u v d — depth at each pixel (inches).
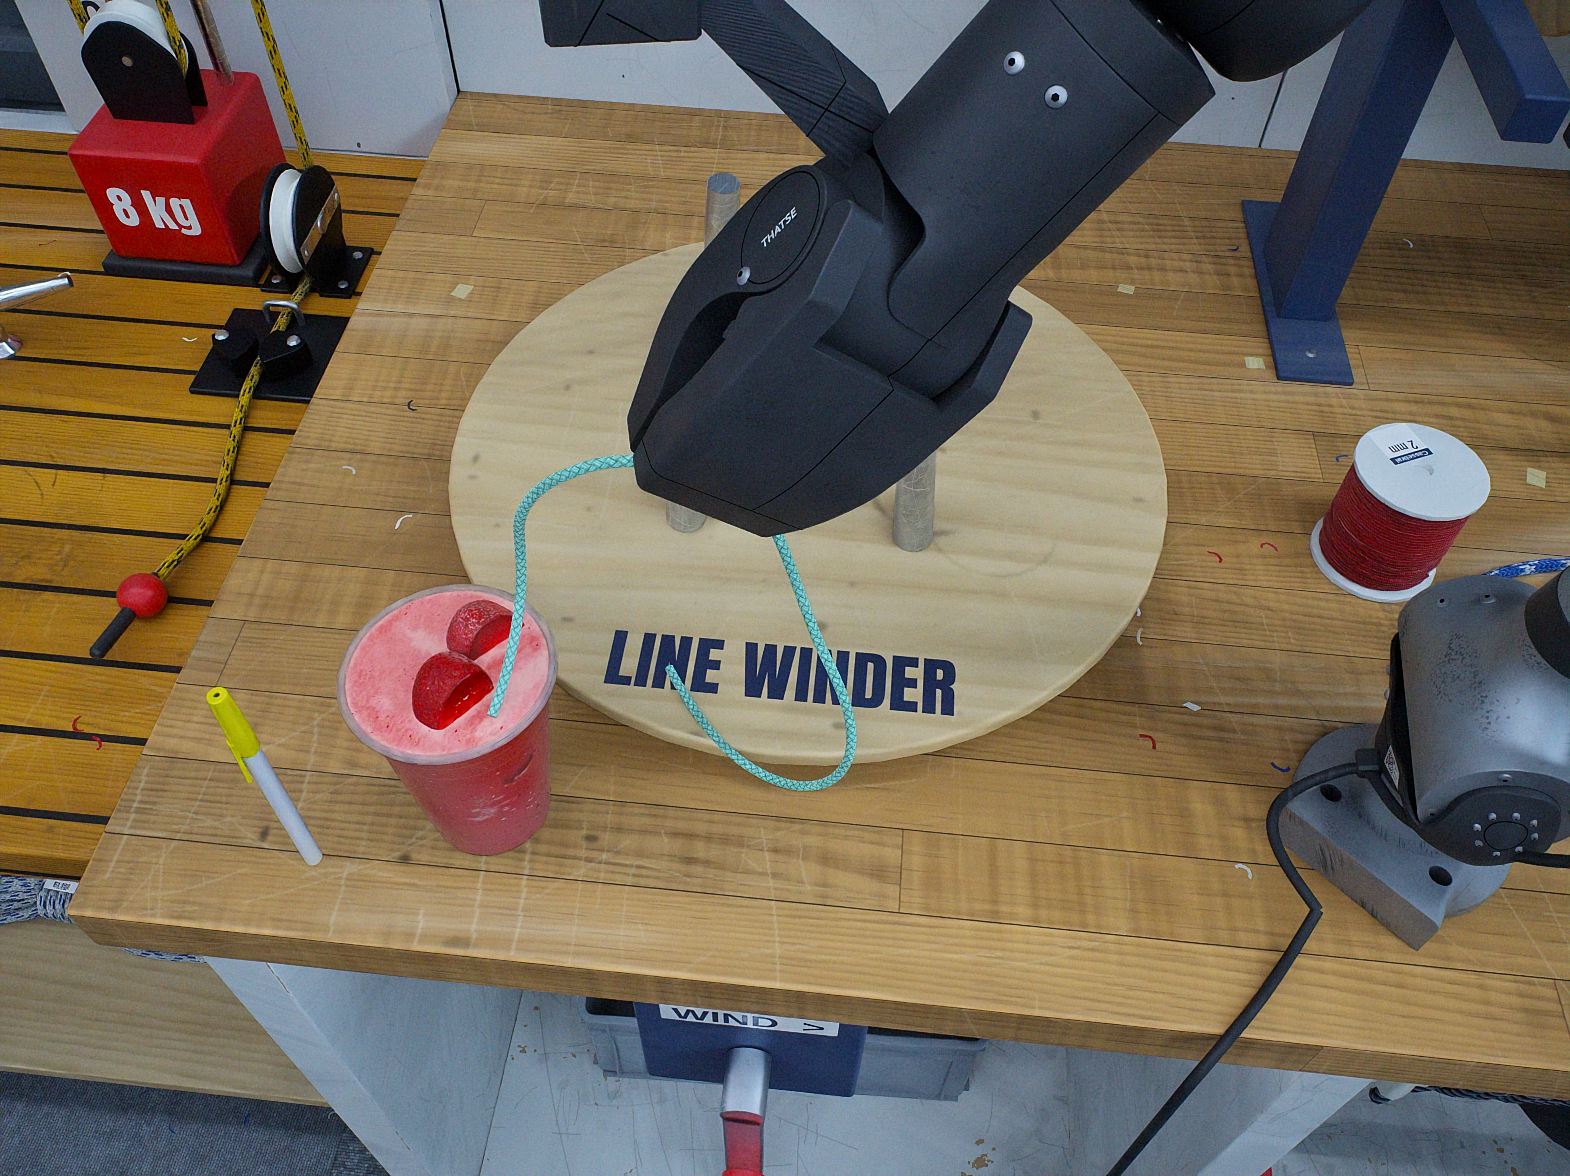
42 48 41.15
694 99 41.35
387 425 32.24
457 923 24.06
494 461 29.26
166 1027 50.06
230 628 28.22
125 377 36.01
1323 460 32.07
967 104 14.09
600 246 36.94
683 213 38.00
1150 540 28.13
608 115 41.19
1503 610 21.89
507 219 37.66
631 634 26.28
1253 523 30.71
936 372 16.14
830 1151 51.92
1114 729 27.00
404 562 29.48
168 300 38.11
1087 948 23.98
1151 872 24.97
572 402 30.52
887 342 15.58
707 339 16.86
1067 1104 53.24
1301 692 27.68
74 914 24.10
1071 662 26.04
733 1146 27.84
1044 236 14.84
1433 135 39.79
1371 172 31.51
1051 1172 51.57
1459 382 33.97
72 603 31.03
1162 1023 23.13
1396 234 37.99
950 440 29.95
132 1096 55.97
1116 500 28.86
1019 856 25.13
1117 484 29.17
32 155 42.60
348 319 37.38
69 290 38.32
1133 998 23.39
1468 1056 22.87
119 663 29.96
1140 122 13.81
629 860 24.93
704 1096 53.18
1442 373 34.18
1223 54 13.77
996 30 13.90
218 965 29.96
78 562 31.82
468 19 39.98
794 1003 23.89
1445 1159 52.16
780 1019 24.95
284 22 39.61
